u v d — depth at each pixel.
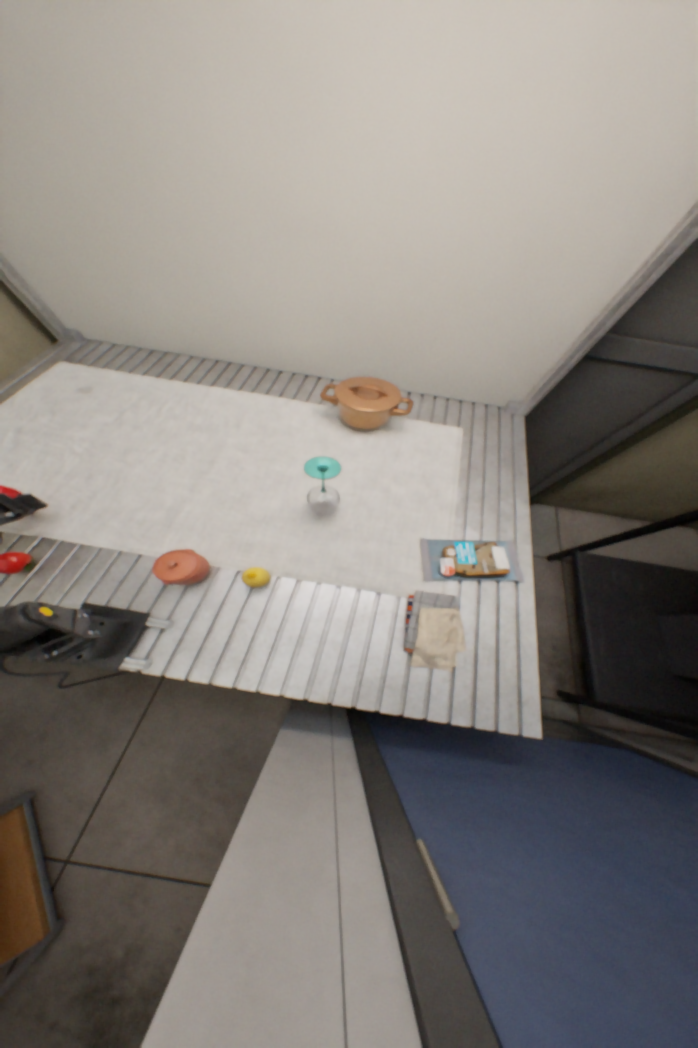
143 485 0.776
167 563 0.581
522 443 0.972
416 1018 0.199
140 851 0.986
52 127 0.575
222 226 0.683
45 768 1.068
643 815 0.538
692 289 0.709
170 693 1.210
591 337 0.763
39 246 0.787
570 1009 0.218
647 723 0.947
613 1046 0.201
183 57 0.478
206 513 0.749
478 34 0.422
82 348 1.033
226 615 0.633
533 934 0.272
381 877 0.308
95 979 0.854
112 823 1.013
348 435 0.925
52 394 0.911
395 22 0.423
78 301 0.924
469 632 0.656
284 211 0.640
